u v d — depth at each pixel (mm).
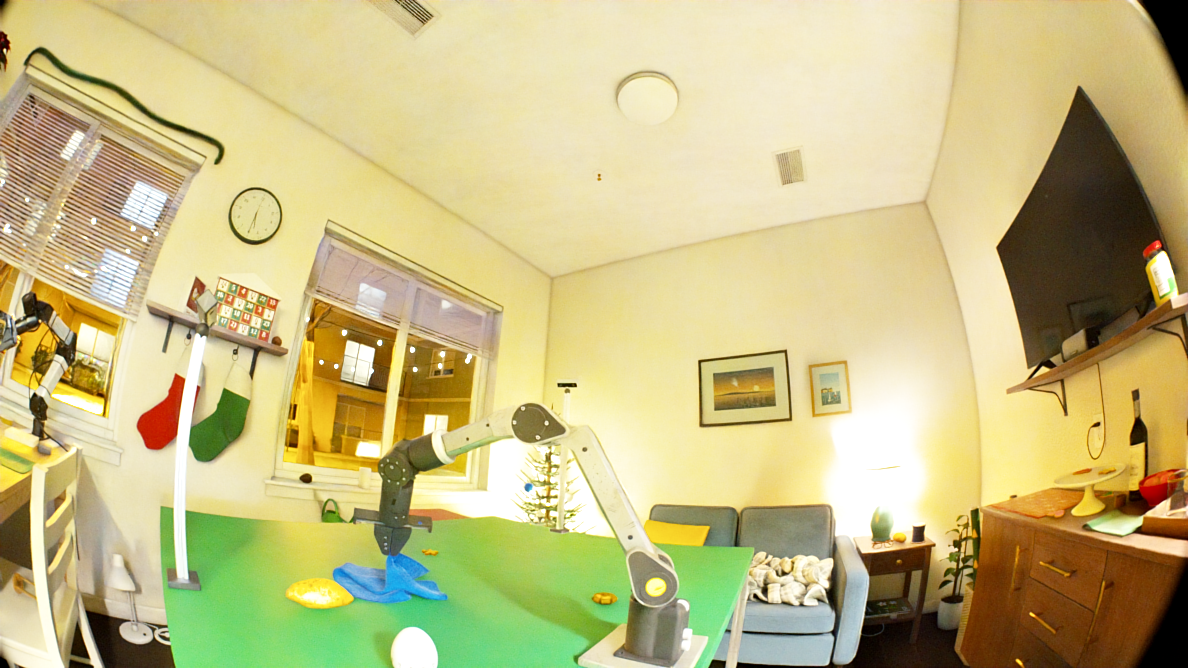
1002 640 335
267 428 1368
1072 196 357
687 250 2832
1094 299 331
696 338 2596
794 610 1110
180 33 755
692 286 2726
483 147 1960
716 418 2341
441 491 2194
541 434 510
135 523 682
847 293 2058
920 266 1778
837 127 1509
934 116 1186
